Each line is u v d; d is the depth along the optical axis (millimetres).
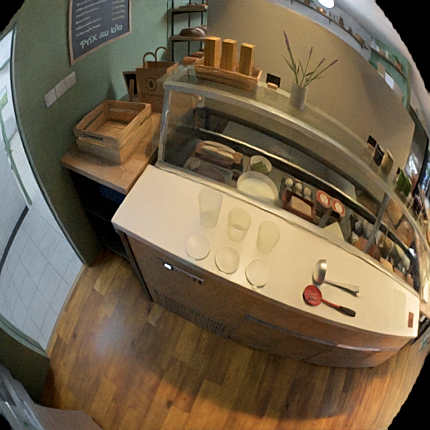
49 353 1170
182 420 1079
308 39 809
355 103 888
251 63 699
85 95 1053
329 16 1694
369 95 748
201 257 752
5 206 1473
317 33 729
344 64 754
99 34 863
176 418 1085
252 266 739
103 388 1139
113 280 1632
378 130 852
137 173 948
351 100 898
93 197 1401
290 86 1136
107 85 1216
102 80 1143
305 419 977
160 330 1451
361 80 728
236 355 1364
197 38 1530
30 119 670
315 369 1231
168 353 1362
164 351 1368
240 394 1197
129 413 1062
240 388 1223
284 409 1081
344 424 746
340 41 644
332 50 747
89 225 1546
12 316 1207
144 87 1141
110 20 866
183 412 1117
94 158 1015
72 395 1019
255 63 1149
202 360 1345
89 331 1376
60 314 1398
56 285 1538
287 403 1108
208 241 788
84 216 1456
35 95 630
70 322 1384
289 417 1028
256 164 1304
